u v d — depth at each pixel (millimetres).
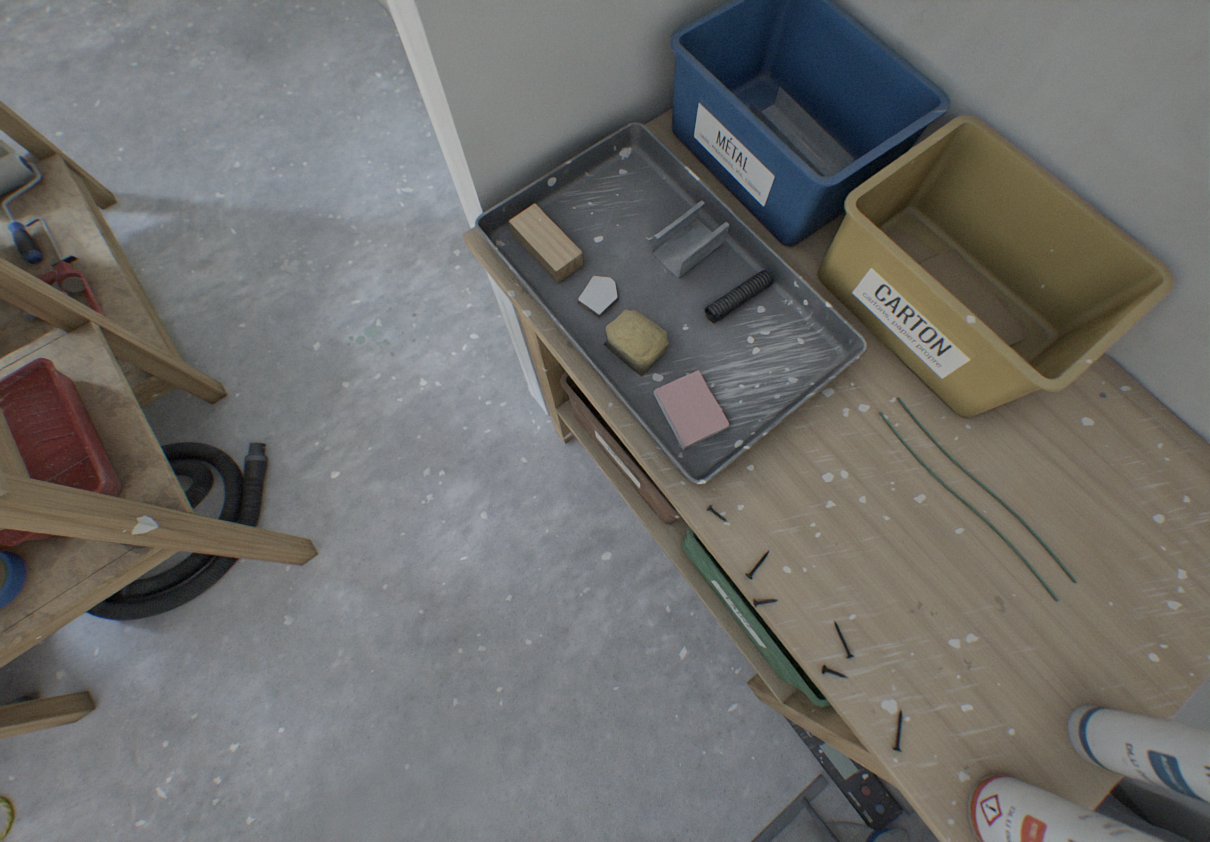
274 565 1350
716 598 1066
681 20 661
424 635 1300
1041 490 592
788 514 583
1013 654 539
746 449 570
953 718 521
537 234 659
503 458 1440
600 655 1288
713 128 661
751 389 624
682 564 1087
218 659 1281
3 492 643
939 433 613
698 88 642
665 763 1217
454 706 1252
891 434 612
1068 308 622
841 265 620
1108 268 567
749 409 617
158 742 1226
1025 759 510
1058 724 520
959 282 657
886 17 630
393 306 1585
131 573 970
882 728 518
